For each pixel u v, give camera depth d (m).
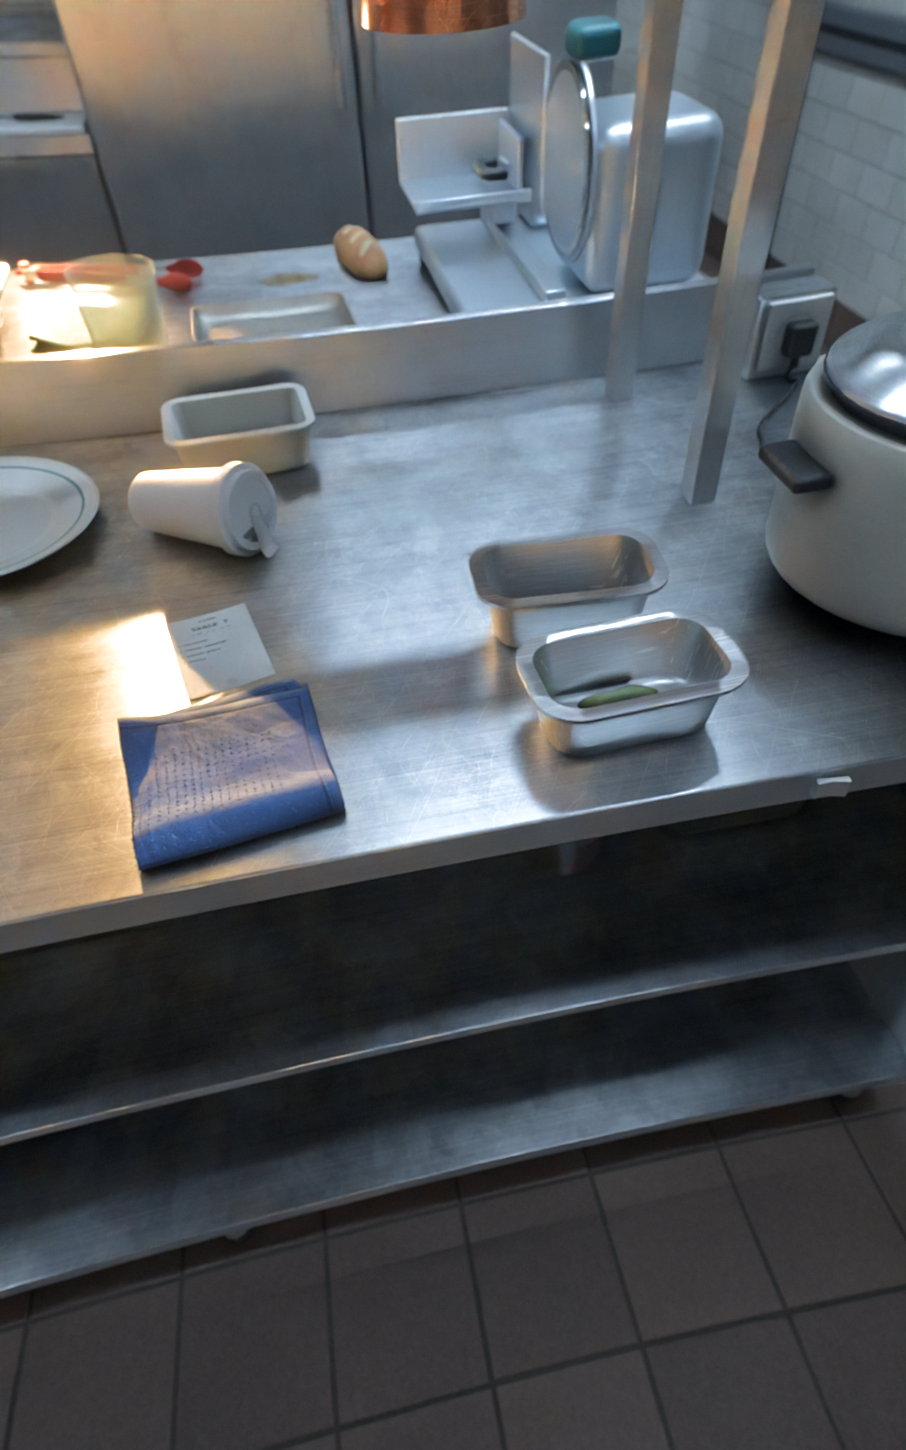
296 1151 1.209
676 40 0.925
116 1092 0.923
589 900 1.062
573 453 1.074
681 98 1.231
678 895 1.063
